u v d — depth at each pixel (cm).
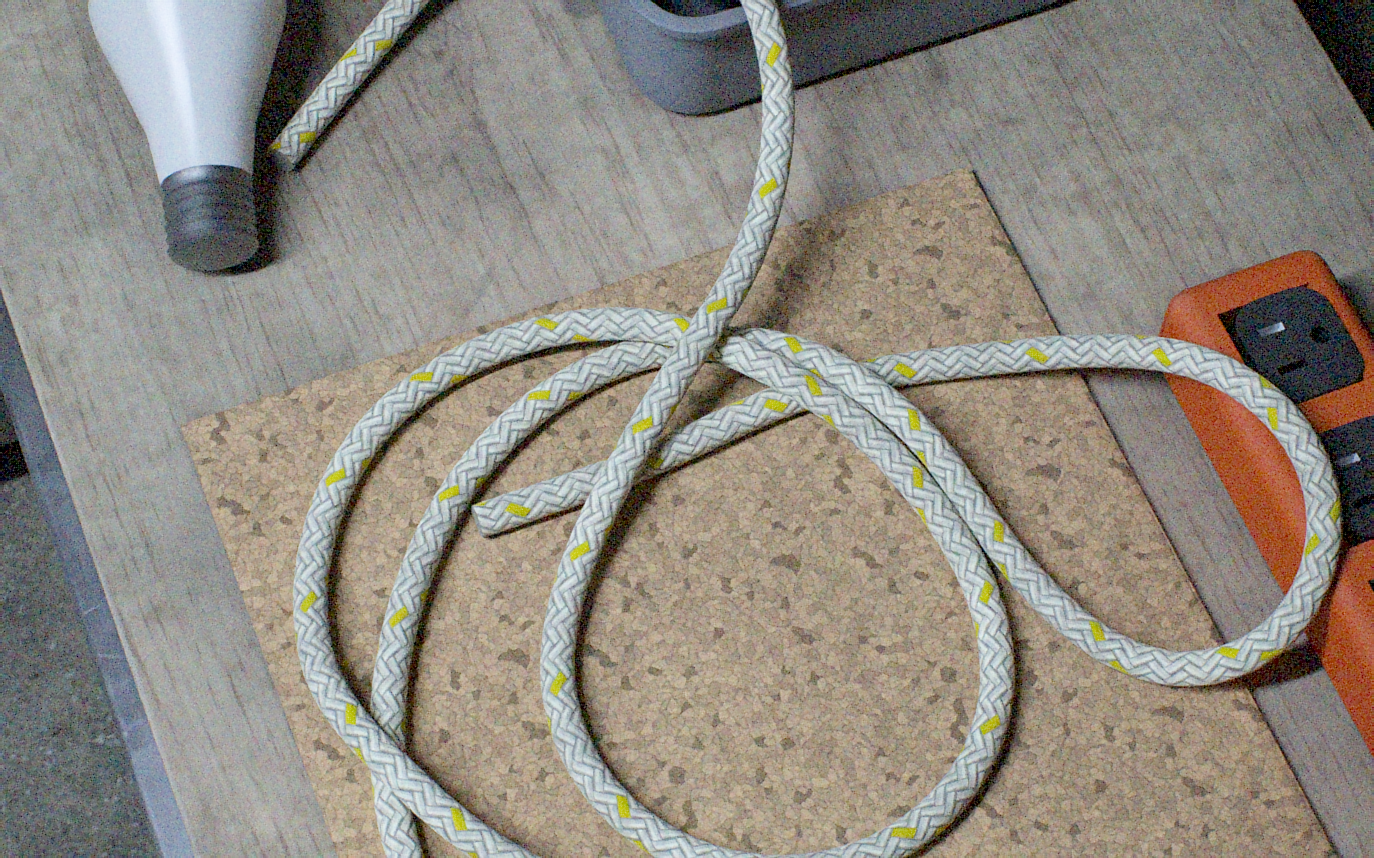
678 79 89.0
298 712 80.8
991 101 91.7
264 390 85.9
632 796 79.2
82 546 85.9
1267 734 81.4
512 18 92.6
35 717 173.8
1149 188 90.3
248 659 81.8
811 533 83.9
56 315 86.9
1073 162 90.7
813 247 88.5
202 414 85.5
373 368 86.0
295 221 88.7
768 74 85.7
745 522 84.0
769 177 85.2
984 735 80.0
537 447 84.9
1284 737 81.7
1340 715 82.1
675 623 82.4
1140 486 85.3
